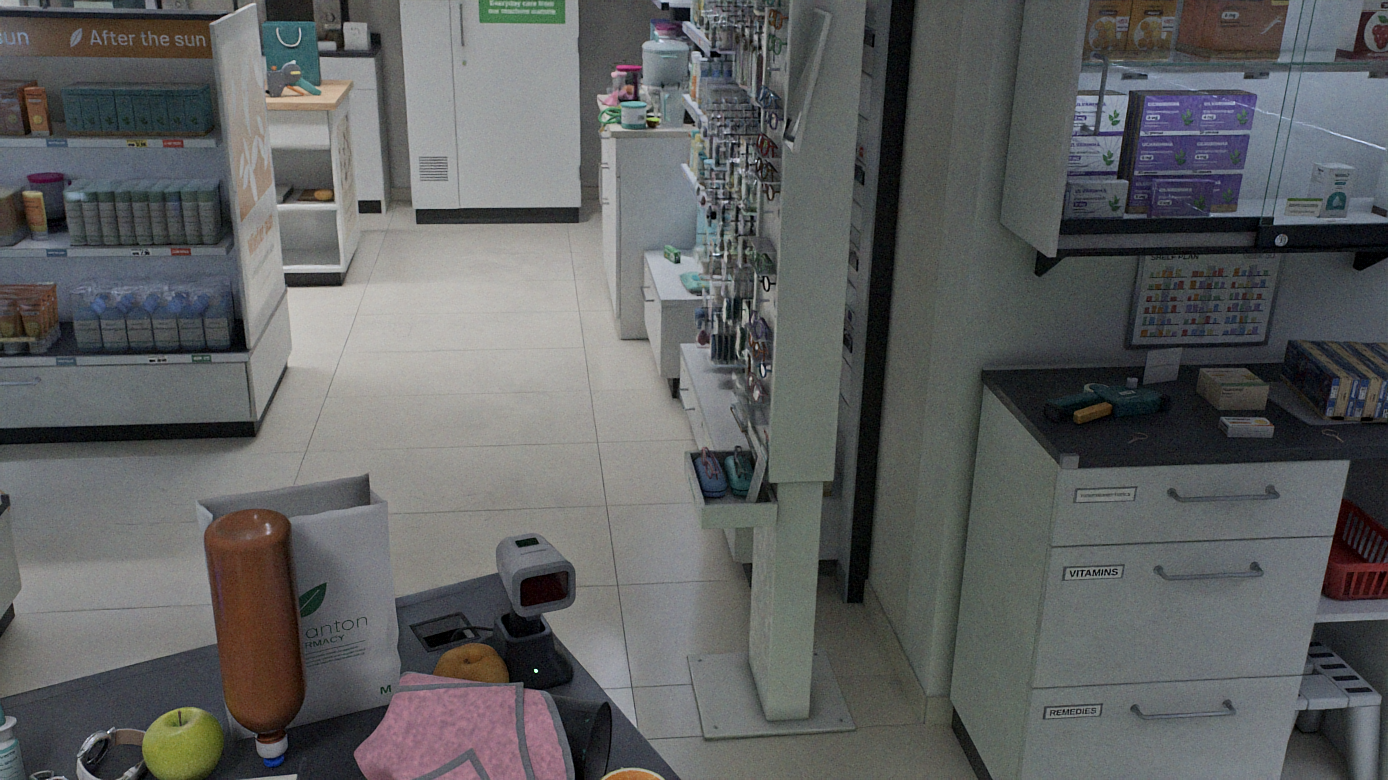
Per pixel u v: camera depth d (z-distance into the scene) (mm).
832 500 3592
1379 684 2894
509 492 4208
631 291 5548
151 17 4297
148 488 4185
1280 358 2857
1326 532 2499
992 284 2708
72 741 1379
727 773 2912
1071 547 2442
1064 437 2440
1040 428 2478
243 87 4454
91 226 4263
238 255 4337
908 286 3128
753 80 3523
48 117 4176
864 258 3281
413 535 3923
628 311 5579
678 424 4761
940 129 2859
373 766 1271
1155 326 2781
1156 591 2501
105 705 1438
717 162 4003
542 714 1268
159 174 4522
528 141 7242
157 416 4460
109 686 1471
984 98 2583
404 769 1258
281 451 4469
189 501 4105
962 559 2947
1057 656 2529
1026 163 2506
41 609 3499
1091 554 2452
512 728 1259
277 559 1236
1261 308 2797
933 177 2916
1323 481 2455
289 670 1282
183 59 4395
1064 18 2317
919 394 3062
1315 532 2496
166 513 4026
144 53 4373
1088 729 2604
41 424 4445
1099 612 2503
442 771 1259
